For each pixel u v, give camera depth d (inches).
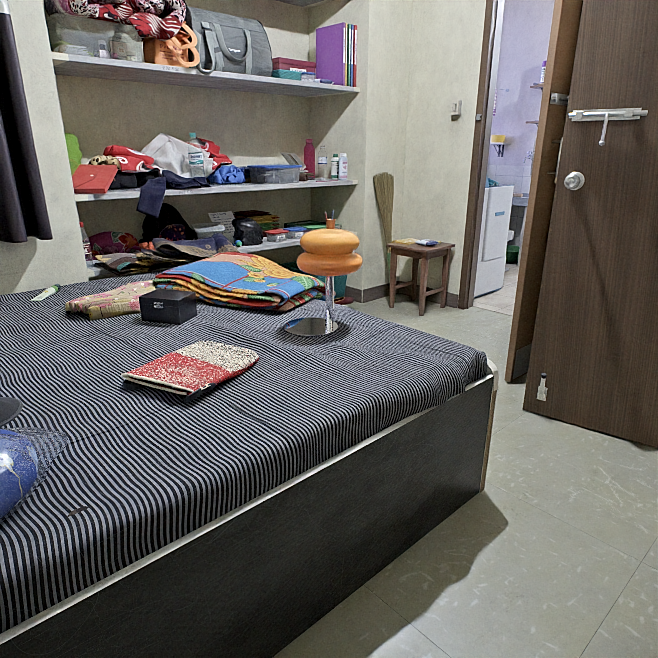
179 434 40.59
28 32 75.79
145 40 95.66
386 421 47.25
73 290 81.82
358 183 133.68
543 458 71.13
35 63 77.34
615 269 70.01
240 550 37.06
